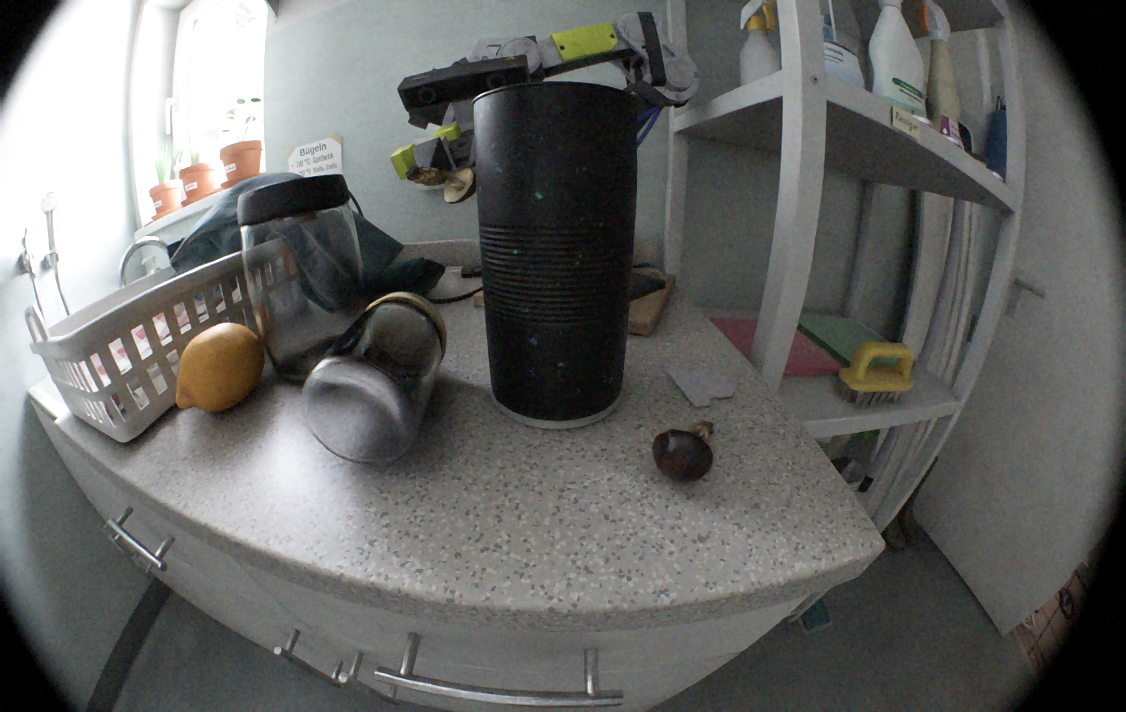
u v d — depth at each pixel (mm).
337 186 237
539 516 165
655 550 144
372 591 126
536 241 174
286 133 535
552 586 130
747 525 149
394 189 603
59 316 327
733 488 173
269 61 448
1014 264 416
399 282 423
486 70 245
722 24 422
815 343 503
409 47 471
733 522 152
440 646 204
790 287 264
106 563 364
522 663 214
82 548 290
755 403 244
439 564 138
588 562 141
